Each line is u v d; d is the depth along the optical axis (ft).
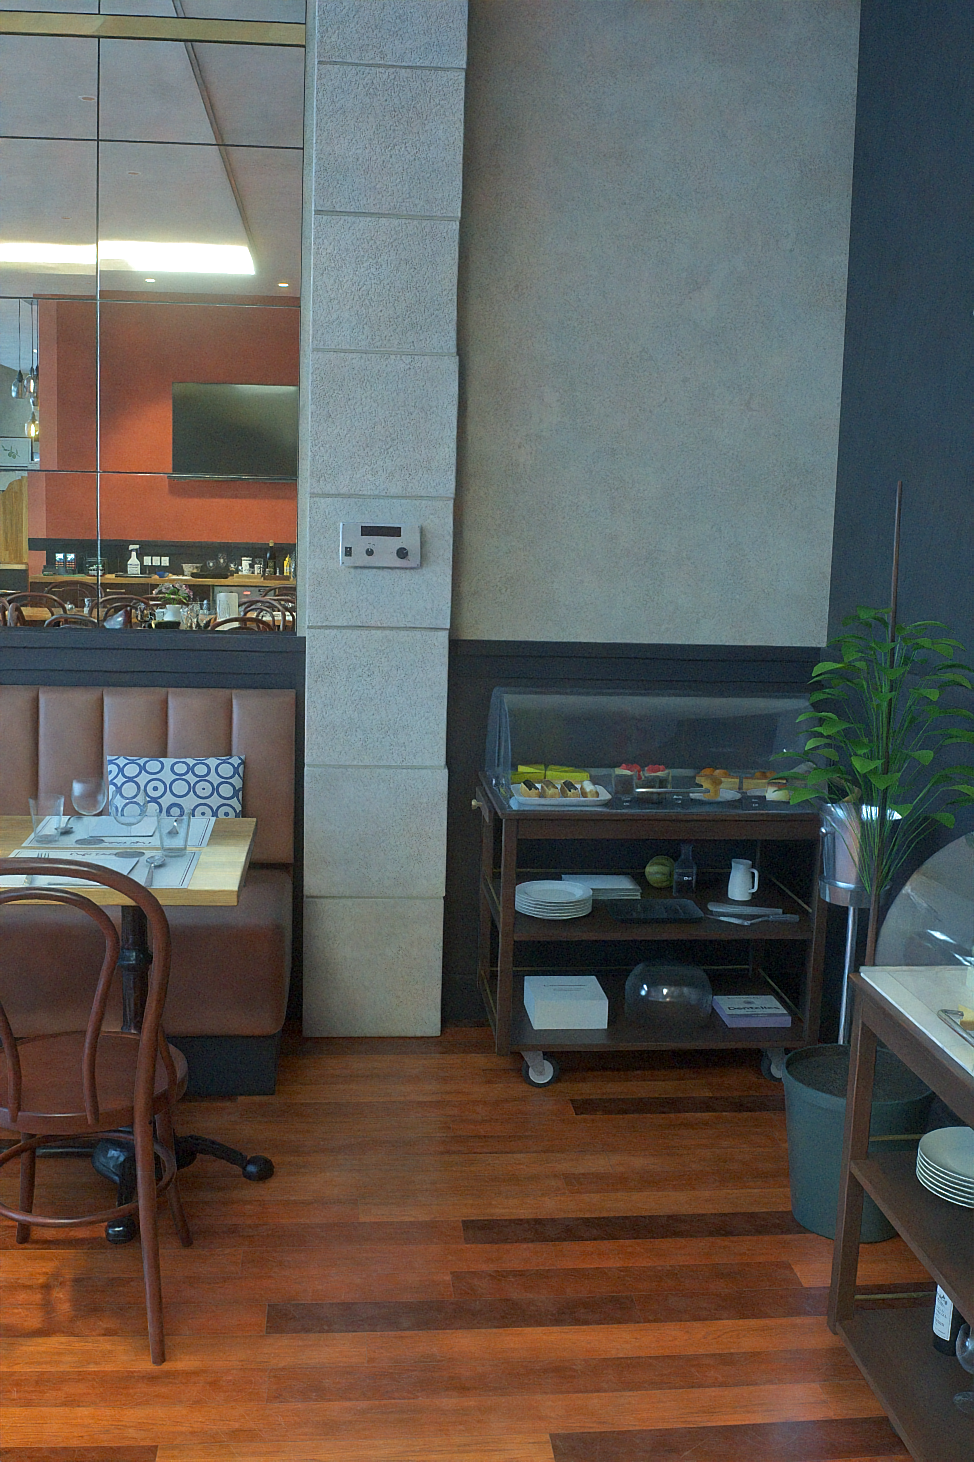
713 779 11.945
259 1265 9.110
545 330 12.881
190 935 11.309
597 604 13.312
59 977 11.241
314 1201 10.001
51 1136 9.029
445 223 12.157
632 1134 11.260
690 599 13.392
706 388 13.106
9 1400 7.581
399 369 12.294
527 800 11.599
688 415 13.127
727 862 13.825
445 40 11.911
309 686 12.648
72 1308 8.516
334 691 12.677
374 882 12.965
